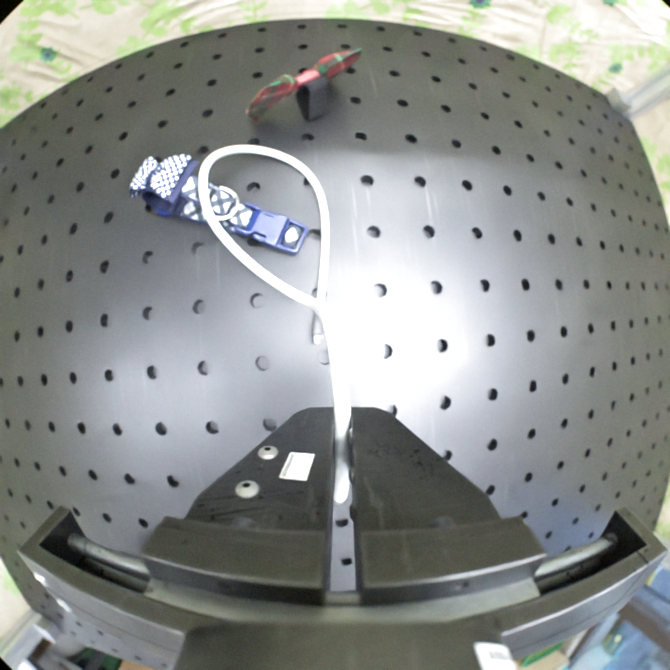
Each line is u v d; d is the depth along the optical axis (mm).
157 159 239
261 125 245
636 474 301
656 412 304
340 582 254
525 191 273
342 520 266
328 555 59
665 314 306
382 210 257
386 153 257
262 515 62
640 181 304
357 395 255
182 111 236
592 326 285
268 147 246
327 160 252
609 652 567
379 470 80
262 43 243
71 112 216
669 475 319
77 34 139
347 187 254
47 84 187
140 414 235
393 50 259
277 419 248
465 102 267
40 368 221
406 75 260
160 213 231
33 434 218
